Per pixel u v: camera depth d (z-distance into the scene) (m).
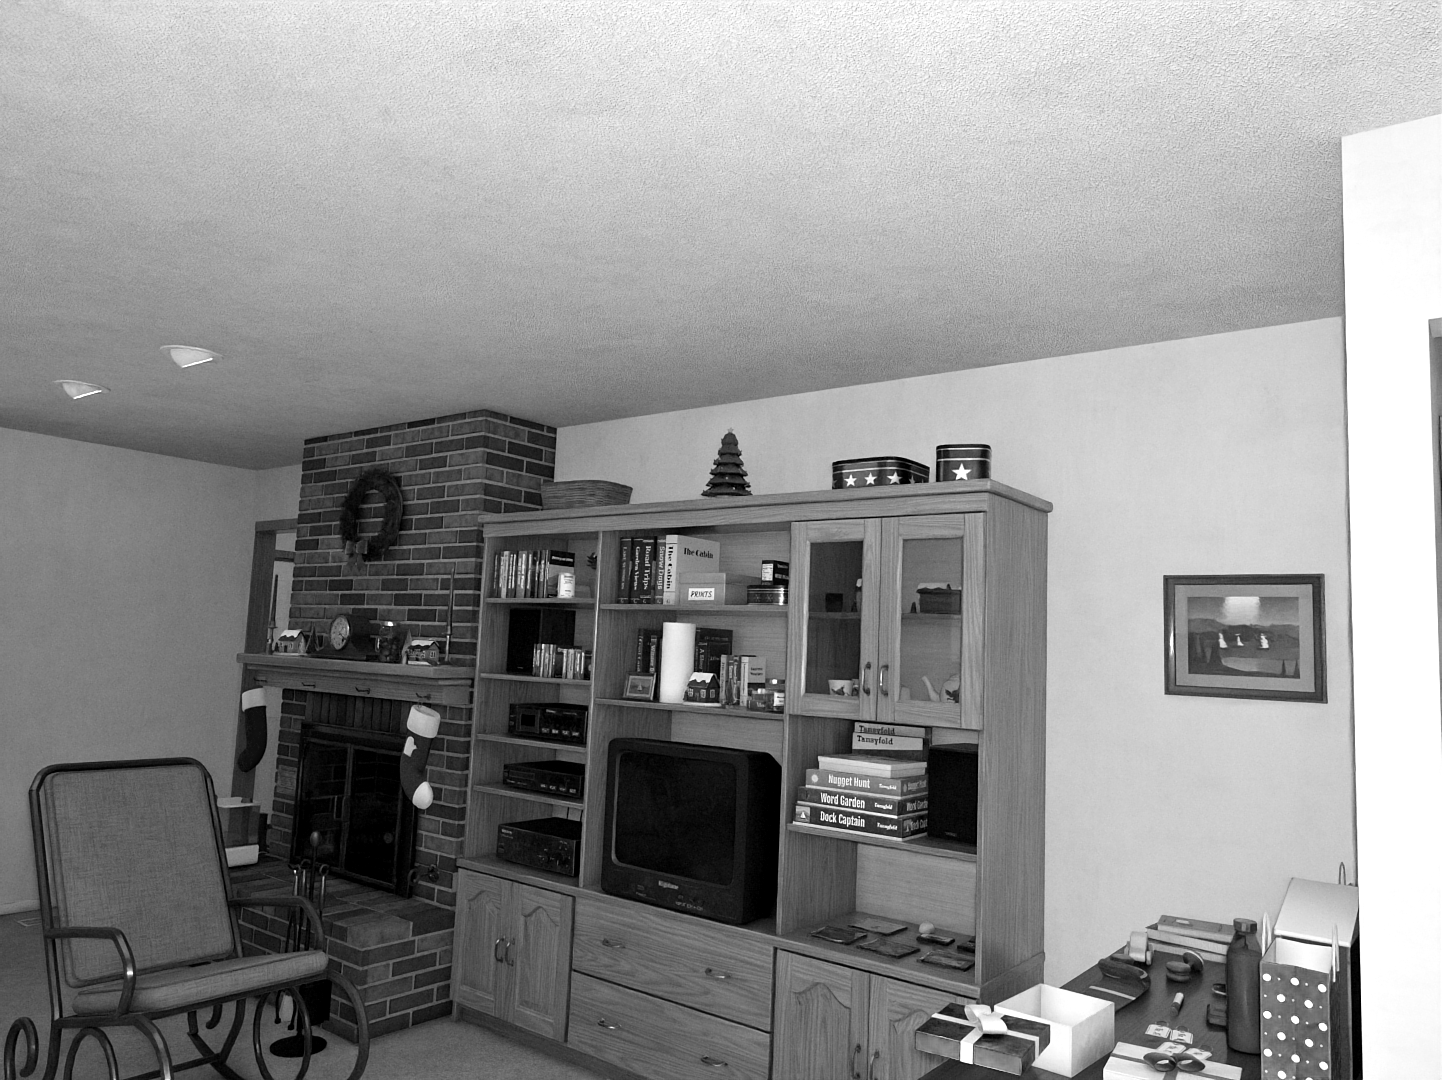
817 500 3.190
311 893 3.733
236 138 2.059
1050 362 3.283
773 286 2.756
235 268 2.797
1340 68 1.660
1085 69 1.694
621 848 3.537
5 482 5.251
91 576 5.552
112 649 5.623
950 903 3.279
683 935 3.322
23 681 5.285
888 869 3.423
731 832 3.261
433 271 2.755
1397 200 1.806
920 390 3.558
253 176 2.227
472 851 4.069
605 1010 3.488
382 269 2.756
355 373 3.860
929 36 1.623
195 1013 3.570
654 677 3.676
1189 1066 1.829
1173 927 2.679
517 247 2.562
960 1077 1.816
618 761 3.587
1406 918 1.685
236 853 4.665
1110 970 2.365
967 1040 1.692
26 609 5.306
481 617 4.143
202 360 3.654
